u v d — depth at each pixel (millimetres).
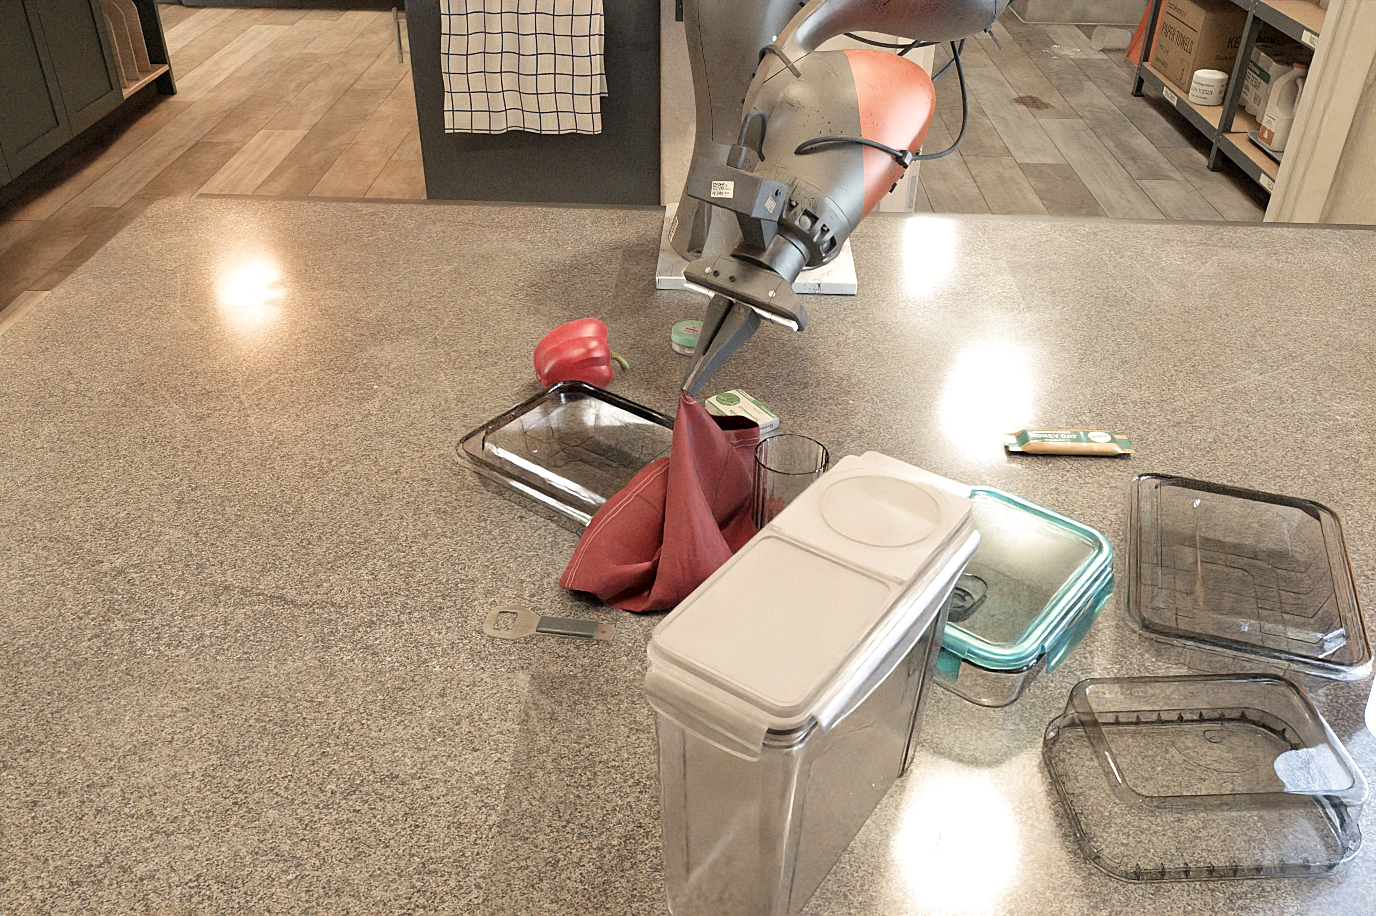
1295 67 3645
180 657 934
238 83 4715
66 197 3650
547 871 769
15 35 3494
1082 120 4431
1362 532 1092
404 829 796
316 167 3904
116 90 4083
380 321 1431
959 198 3732
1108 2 5673
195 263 1568
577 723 879
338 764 843
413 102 4525
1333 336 1427
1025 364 1358
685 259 1550
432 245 1628
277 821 800
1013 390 1307
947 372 1340
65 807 808
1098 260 1611
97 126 4121
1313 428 1246
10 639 949
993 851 786
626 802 817
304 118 4344
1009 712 894
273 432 1216
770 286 998
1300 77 3644
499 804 814
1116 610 995
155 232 1655
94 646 943
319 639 953
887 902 752
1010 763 851
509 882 761
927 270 1576
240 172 3855
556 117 2846
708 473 1027
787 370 1340
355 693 902
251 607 985
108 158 3953
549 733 870
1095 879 768
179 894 751
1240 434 1235
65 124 3763
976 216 1749
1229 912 749
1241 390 1313
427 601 994
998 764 850
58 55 3714
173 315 1438
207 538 1064
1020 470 1172
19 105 3523
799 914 744
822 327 1431
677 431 997
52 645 943
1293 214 2972
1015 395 1298
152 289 1499
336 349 1369
